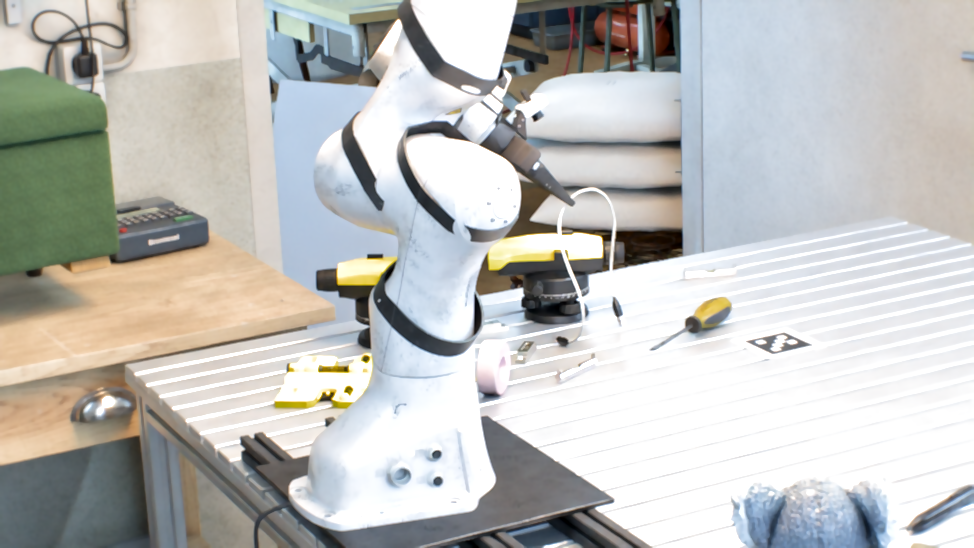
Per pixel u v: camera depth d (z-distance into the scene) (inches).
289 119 177.23
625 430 94.80
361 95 173.67
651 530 83.80
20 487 140.20
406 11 81.40
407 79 80.73
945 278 115.59
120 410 112.25
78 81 133.30
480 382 99.02
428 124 81.60
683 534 83.28
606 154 183.06
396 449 82.23
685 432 94.24
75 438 112.46
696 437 93.58
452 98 81.25
